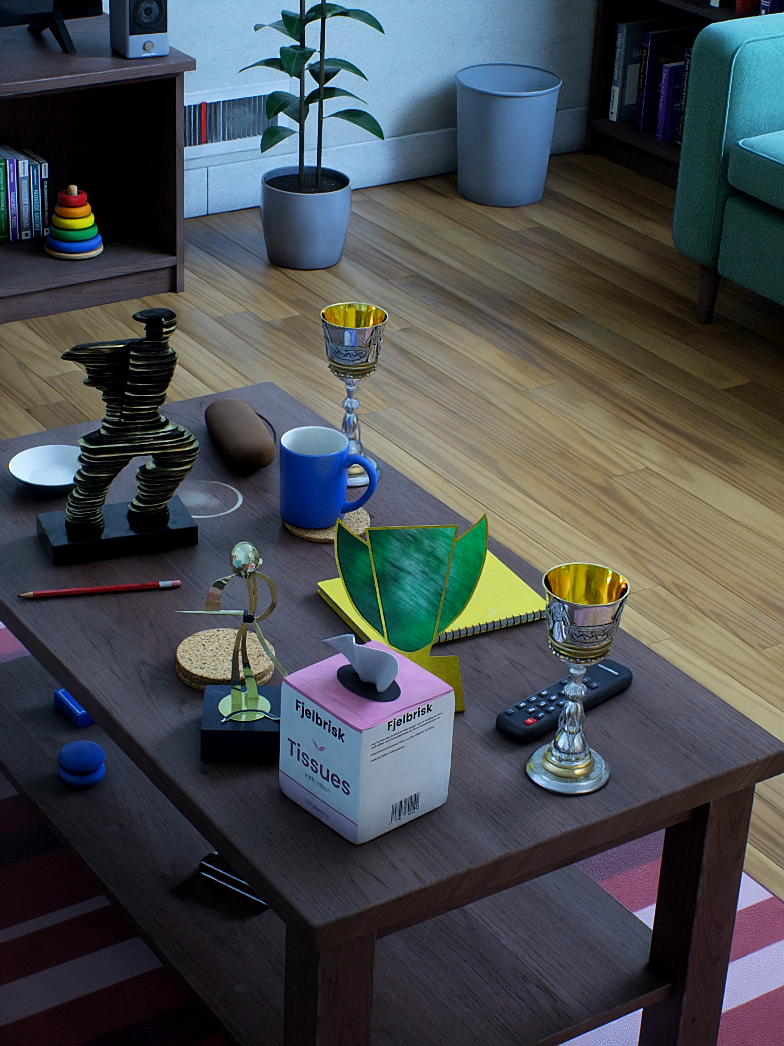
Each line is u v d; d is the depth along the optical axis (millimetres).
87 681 2119
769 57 3902
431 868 1870
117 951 2413
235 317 4125
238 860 1890
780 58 3916
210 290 4245
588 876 2345
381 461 2592
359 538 2033
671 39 4951
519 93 4624
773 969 2434
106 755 2515
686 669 3026
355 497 2503
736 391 3909
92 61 3947
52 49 4008
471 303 4242
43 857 2563
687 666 3033
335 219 4318
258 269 4360
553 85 4774
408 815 1925
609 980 2190
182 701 2094
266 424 2673
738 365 4017
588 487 3530
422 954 2214
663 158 4901
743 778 2043
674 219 4095
